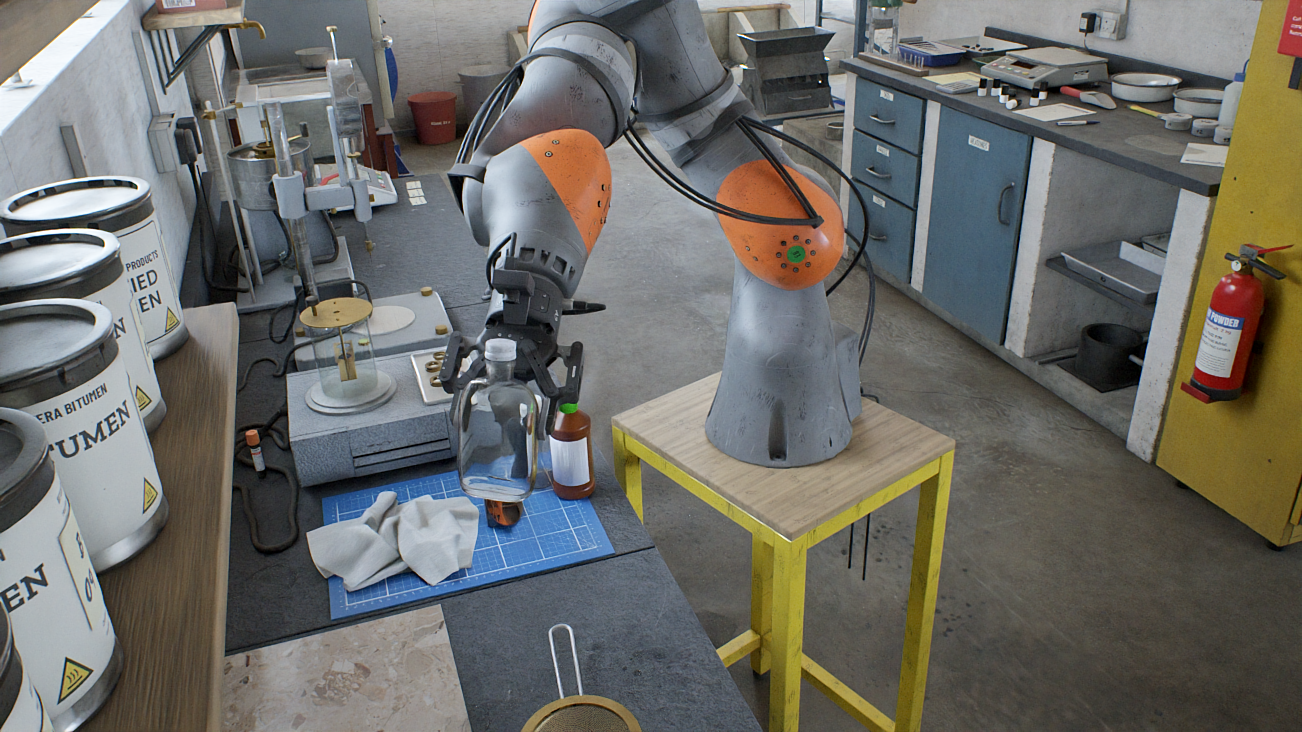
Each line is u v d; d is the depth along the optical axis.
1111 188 3.214
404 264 2.261
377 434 1.451
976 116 3.385
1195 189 2.569
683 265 4.476
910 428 1.644
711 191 1.403
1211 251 2.535
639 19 1.300
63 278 0.633
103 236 0.697
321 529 1.371
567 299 1.043
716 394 1.665
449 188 5.657
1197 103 3.082
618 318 4.001
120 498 0.572
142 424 0.597
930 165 3.711
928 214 3.780
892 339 3.733
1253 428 2.510
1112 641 2.306
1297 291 2.327
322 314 1.462
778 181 1.372
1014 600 2.442
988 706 2.150
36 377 0.516
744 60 6.933
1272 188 2.341
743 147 1.375
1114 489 2.833
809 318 1.530
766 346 1.515
